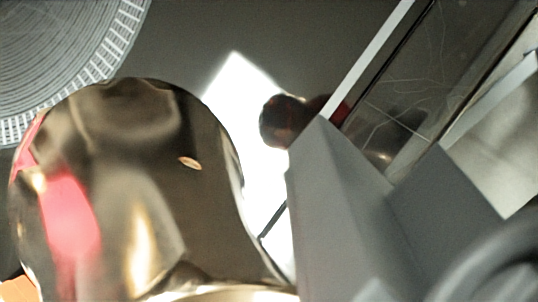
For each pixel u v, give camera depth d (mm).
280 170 225
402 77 203
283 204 229
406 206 56
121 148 86
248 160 228
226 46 220
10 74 250
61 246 75
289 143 222
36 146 98
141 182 76
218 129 104
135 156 83
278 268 58
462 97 200
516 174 1005
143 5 226
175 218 66
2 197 266
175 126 93
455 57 195
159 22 226
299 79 215
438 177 54
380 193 61
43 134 99
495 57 193
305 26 210
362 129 211
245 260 55
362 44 206
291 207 60
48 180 90
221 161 95
